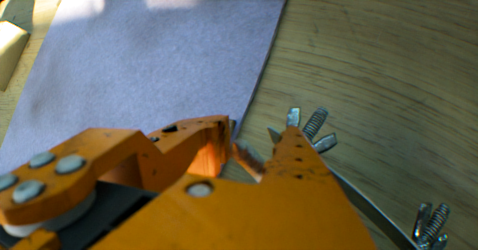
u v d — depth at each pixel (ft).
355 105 0.341
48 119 1.041
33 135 1.110
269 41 0.453
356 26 0.313
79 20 0.981
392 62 0.270
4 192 0.168
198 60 0.586
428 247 0.167
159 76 0.671
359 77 0.328
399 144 0.281
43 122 1.066
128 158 0.205
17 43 1.326
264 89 0.480
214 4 0.551
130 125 0.732
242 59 0.503
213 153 0.282
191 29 0.602
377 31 0.281
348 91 0.349
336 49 0.356
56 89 1.029
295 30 0.418
